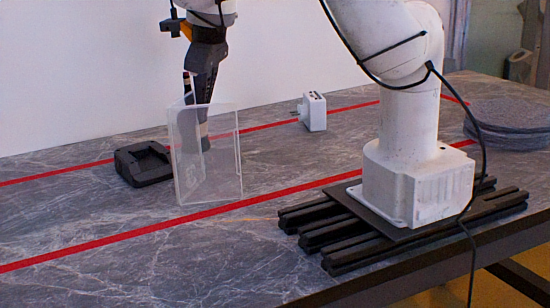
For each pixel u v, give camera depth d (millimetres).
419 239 747
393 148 751
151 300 675
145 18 1188
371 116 1263
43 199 953
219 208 887
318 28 1386
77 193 968
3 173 1069
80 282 718
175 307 660
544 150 1031
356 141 1125
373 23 605
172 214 877
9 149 1150
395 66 620
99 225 857
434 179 714
